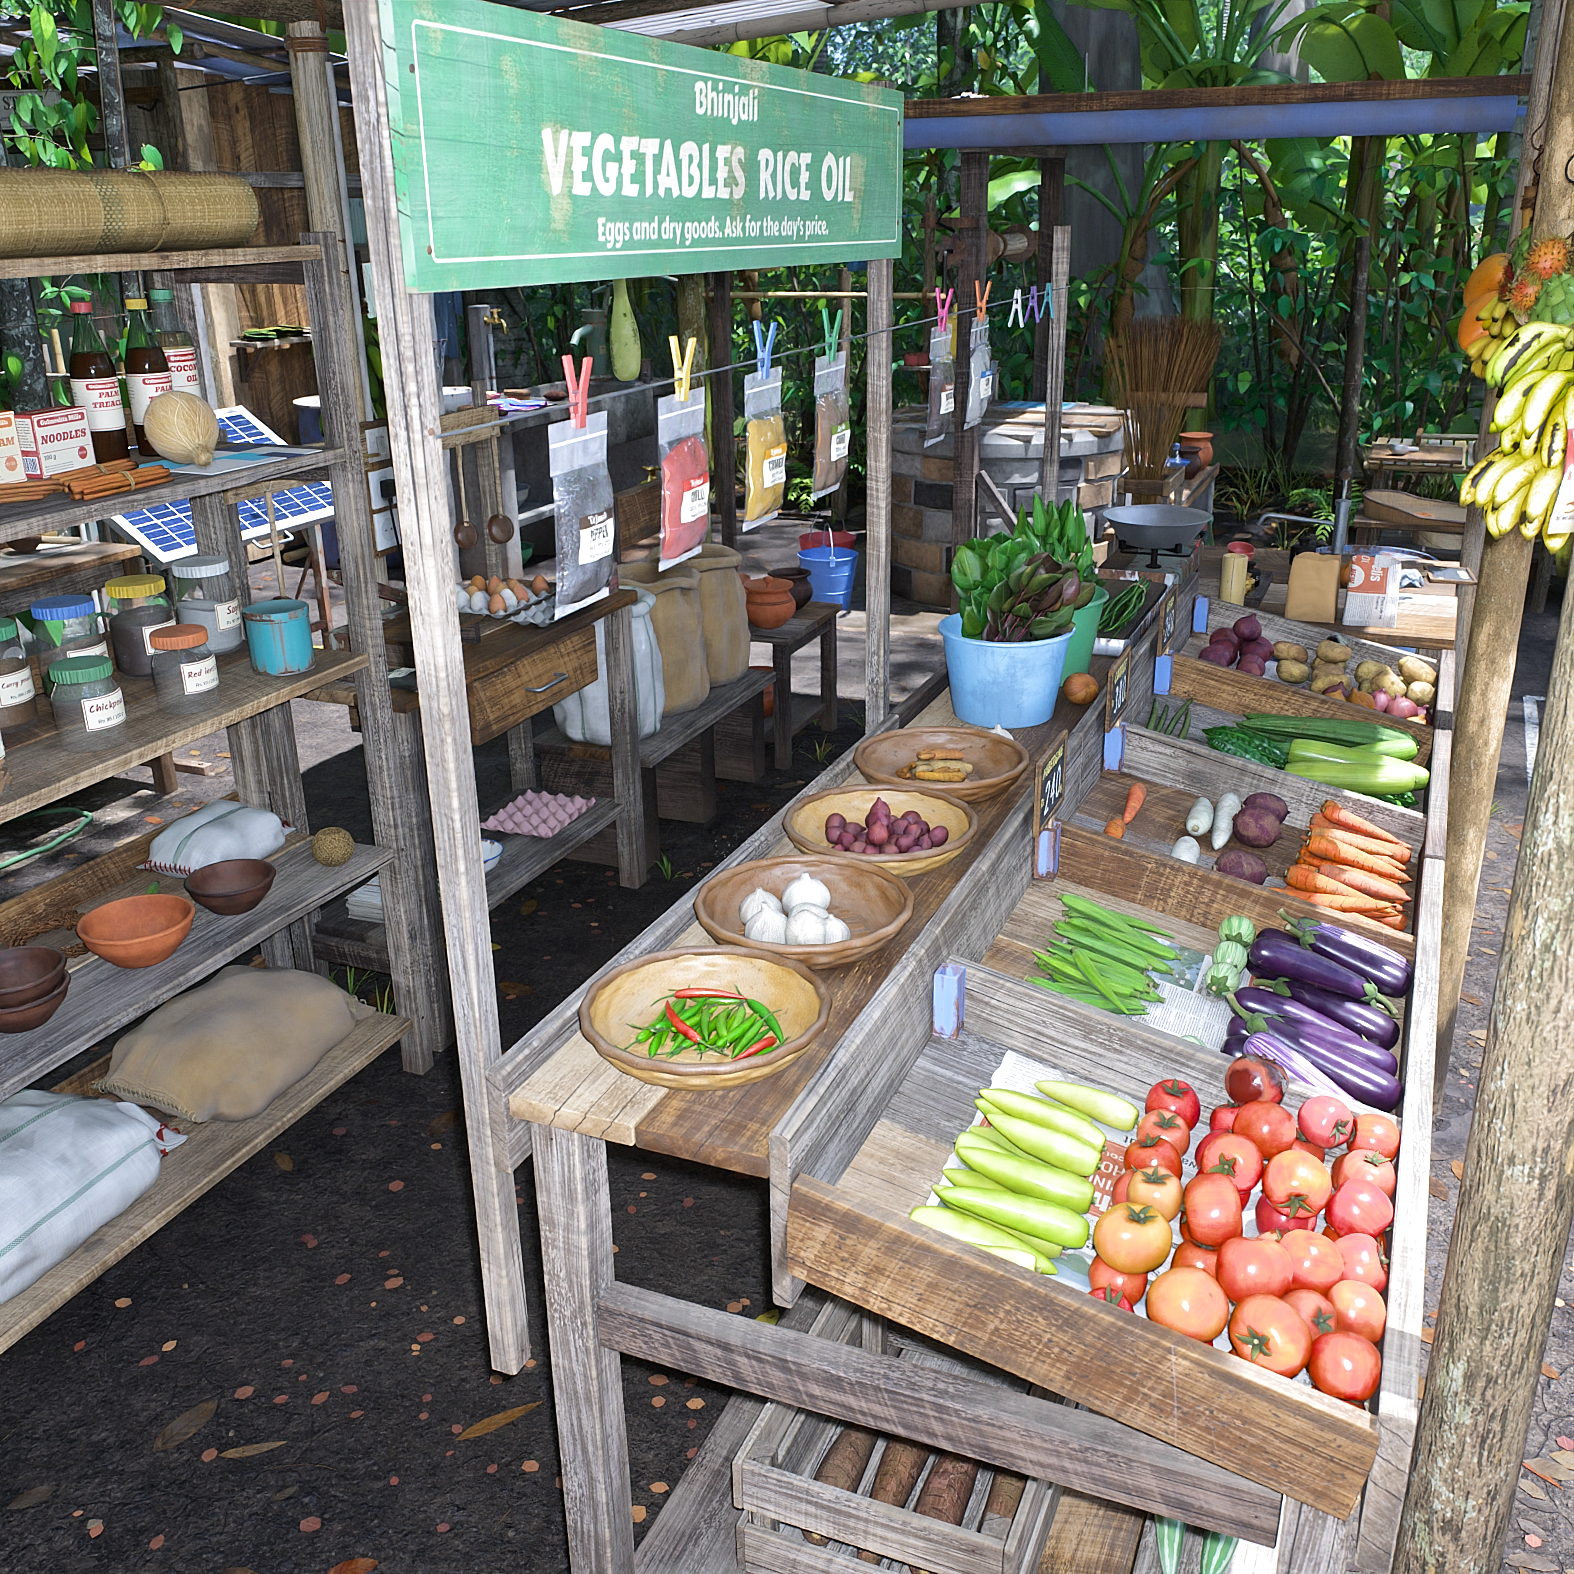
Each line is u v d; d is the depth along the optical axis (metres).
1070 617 2.391
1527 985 1.060
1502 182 7.541
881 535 2.324
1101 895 2.123
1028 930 1.998
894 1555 1.627
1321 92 4.073
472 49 1.216
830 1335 1.917
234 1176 2.854
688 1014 1.538
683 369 1.623
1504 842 4.212
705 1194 2.779
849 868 1.841
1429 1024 1.748
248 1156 2.704
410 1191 2.801
